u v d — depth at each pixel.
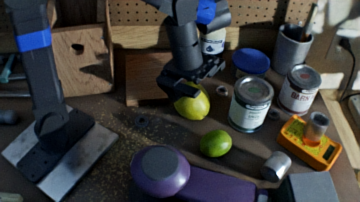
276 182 0.571
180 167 0.451
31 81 0.444
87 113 0.688
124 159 0.608
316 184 0.452
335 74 1.017
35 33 0.390
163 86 0.631
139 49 0.869
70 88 0.702
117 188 0.560
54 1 0.626
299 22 0.813
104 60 0.662
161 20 0.797
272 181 0.580
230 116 0.679
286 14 0.795
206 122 0.689
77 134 0.617
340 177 0.596
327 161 0.590
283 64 0.800
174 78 0.599
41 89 0.462
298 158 0.629
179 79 0.590
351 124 0.945
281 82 0.801
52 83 0.466
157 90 0.727
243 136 0.666
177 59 0.565
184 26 0.510
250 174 0.598
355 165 0.827
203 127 0.678
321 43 0.911
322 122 0.619
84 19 0.716
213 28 0.540
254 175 0.597
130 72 0.768
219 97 0.748
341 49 0.922
